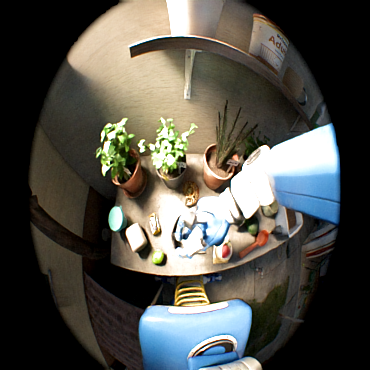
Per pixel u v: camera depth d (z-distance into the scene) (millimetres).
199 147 559
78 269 457
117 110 323
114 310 386
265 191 135
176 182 447
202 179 538
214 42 80
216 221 191
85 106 230
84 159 497
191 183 513
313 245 606
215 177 388
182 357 90
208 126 444
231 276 1065
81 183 679
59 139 244
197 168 558
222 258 368
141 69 220
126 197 491
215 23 62
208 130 463
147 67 220
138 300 532
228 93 301
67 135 274
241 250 421
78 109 216
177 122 427
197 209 228
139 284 826
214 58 201
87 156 485
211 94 316
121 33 85
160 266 395
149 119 399
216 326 129
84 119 277
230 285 1022
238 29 89
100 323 297
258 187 143
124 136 307
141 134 460
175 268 396
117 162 293
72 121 237
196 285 819
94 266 722
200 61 217
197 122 428
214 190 520
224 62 205
